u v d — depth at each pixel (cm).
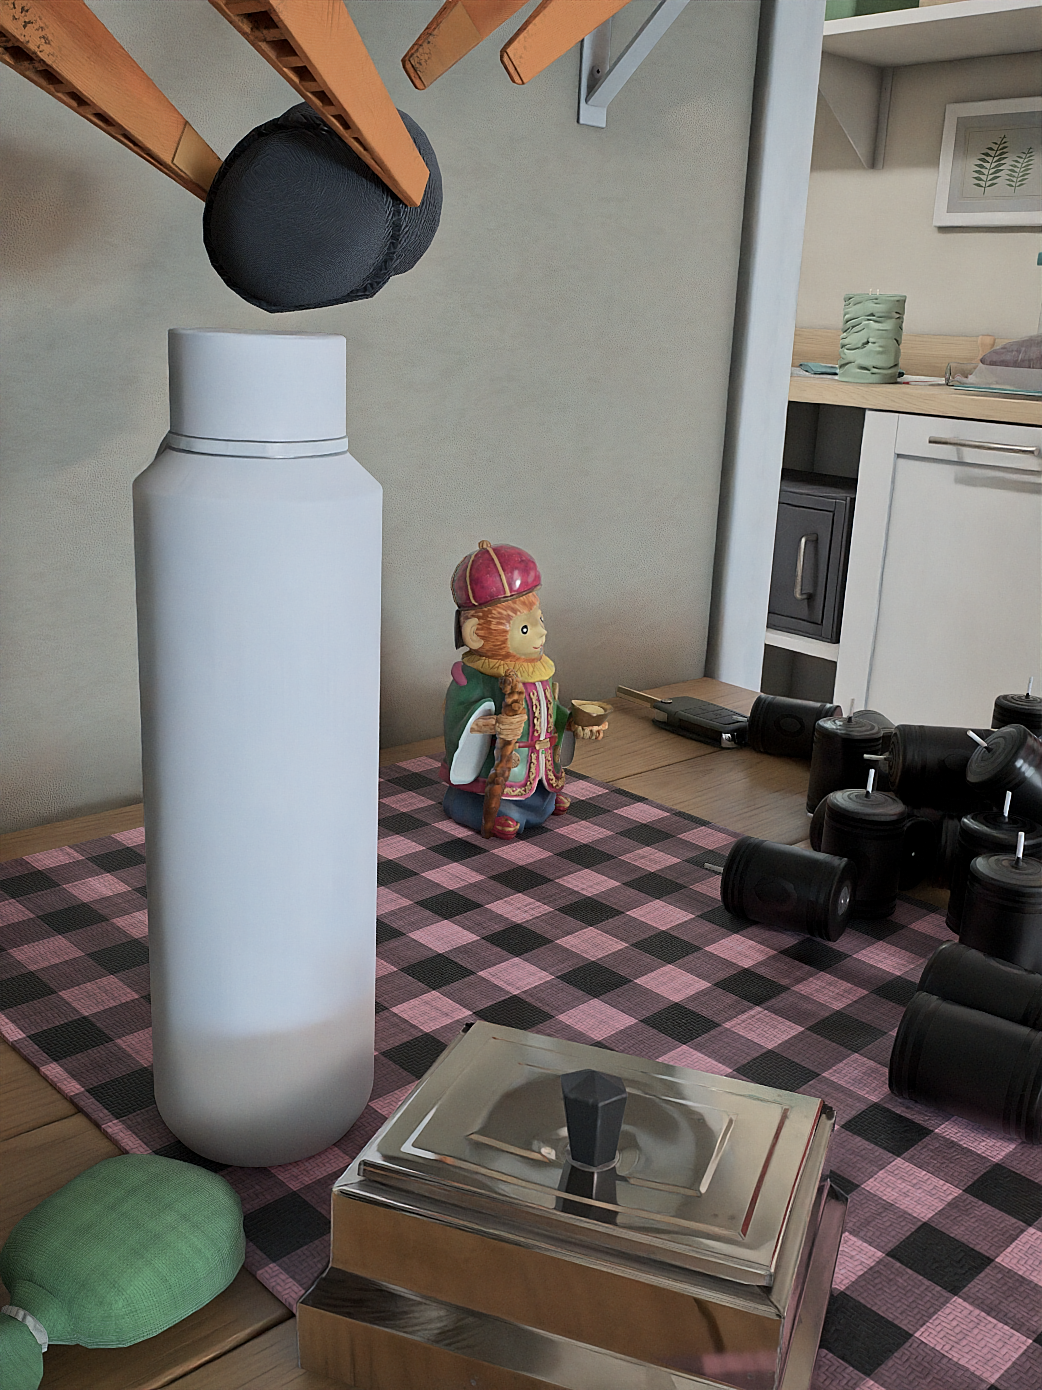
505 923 57.1
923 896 62.3
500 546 65.1
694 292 90.7
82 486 64.9
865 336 218.9
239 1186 39.5
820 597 227.3
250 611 34.7
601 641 92.6
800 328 272.9
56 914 56.0
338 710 36.6
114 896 58.0
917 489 206.1
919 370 254.5
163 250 64.9
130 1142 41.3
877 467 209.8
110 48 39.7
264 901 37.0
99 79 39.5
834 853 58.9
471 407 80.0
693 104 86.5
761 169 90.5
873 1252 37.9
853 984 53.2
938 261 250.1
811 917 55.4
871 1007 51.5
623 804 71.6
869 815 57.7
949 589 204.7
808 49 91.3
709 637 100.2
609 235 84.3
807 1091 45.7
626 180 84.2
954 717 207.5
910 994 52.6
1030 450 186.4
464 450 80.4
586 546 89.4
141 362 65.5
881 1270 37.2
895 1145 42.9
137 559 36.2
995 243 241.4
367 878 39.4
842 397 212.0
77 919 55.7
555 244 81.5
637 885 61.5
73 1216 34.1
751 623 102.1
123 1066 45.3
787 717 79.5
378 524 37.0
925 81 246.5
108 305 63.7
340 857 37.9
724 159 89.7
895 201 254.7
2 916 55.7
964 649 204.4
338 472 35.7
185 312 66.4
